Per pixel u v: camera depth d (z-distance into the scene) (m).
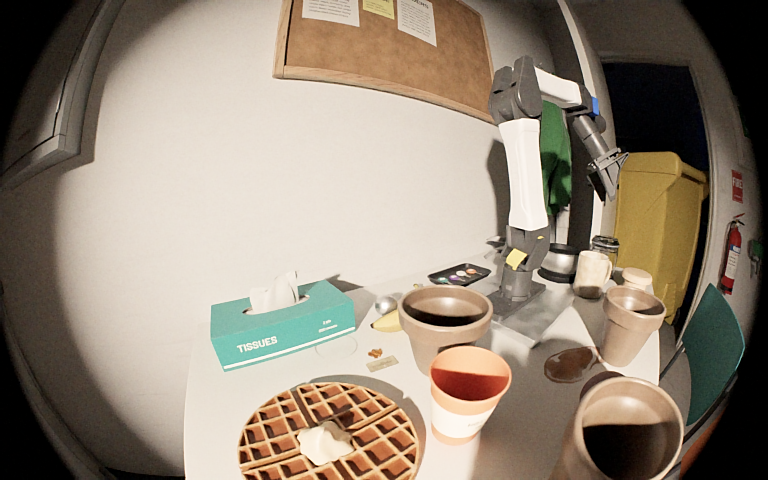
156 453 0.286
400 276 0.651
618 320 0.185
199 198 0.364
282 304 0.349
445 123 0.649
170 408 0.342
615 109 2.360
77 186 0.188
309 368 0.291
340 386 0.240
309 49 0.397
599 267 0.369
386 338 0.363
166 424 0.328
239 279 0.430
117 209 0.264
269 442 0.154
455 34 0.600
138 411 0.281
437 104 0.617
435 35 0.557
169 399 0.343
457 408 0.145
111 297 0.266
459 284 0.550
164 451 0.306
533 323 0.330
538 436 0.148
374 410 0.211
